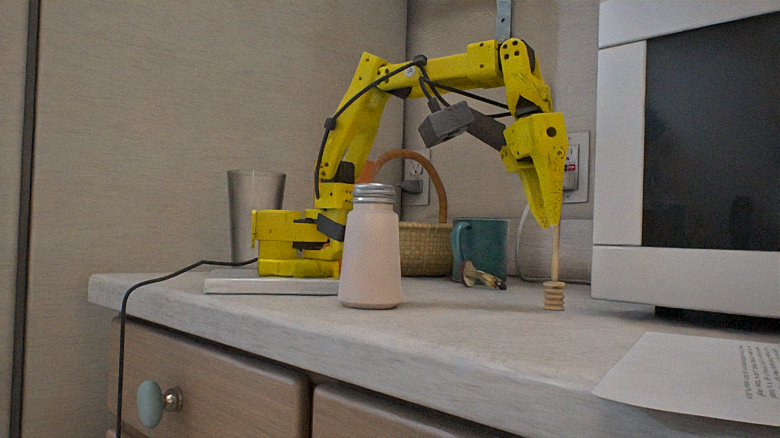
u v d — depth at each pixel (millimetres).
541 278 940
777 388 280
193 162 971
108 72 882
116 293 740
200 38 978
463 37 1200
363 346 410
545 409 308
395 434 413
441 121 572
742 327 492
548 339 401
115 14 888
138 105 912
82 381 862
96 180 872
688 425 258
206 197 987
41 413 827
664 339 413
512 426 322
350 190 679
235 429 565
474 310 547
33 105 826
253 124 1044
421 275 972
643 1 517
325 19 1146
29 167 824
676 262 489
